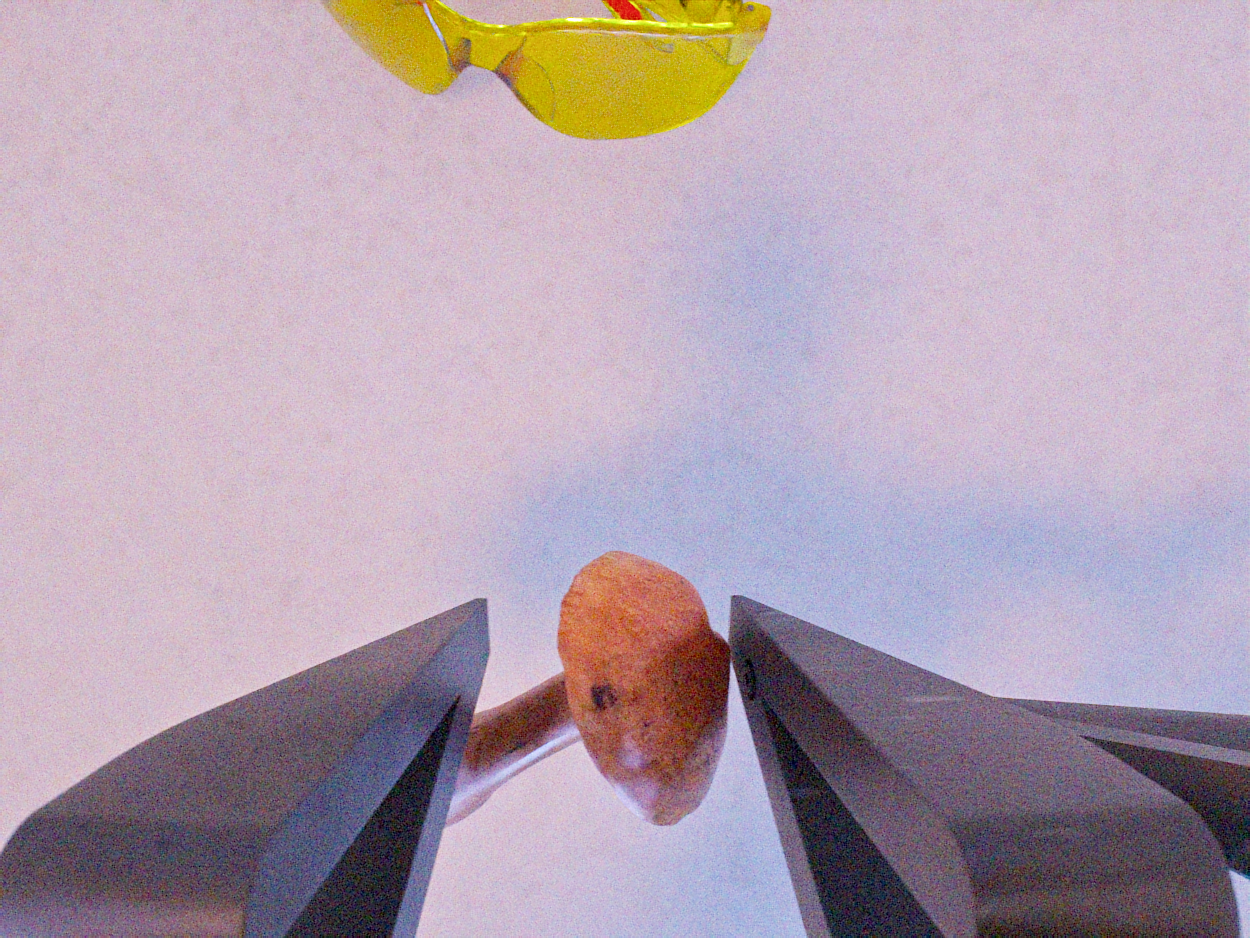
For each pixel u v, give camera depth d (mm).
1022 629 297
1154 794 74
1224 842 107
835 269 294
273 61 299
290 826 74
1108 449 293
